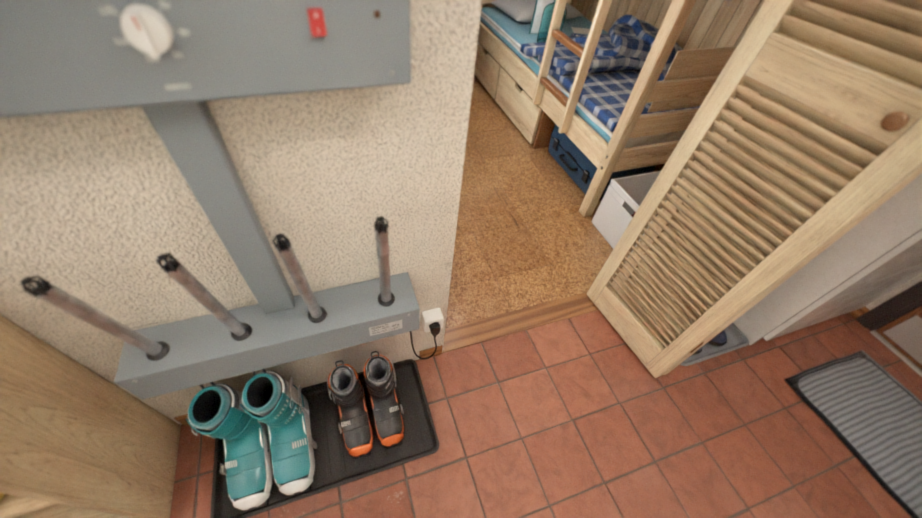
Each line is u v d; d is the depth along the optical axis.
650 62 1.416
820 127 0.777
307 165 0.662
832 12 0.715
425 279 1.038
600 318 1.589
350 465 1.167
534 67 2.233
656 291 1.302
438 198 0.822
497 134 2.493
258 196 0.677
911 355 1.528
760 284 0.970
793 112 0.879
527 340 1.499
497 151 2.362
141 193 0.605
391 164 0.716
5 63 0.385
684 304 1.276
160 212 0.640
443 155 0.739
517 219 1.960
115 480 0.882
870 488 1.223
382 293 0.869
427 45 0.574
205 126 0.523
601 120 1.782
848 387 1.446
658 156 1.839
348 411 1.172
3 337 0.685
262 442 1.097
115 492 0.875
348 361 1.253
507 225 1.926
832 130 0.777
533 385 1.378
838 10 0.721
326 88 0.504
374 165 0.706
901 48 0.658
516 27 2.552
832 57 0.731
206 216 0.674
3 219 0.568
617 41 2.008
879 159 0.710
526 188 2.135
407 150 0.704
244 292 0.851
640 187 1.880
